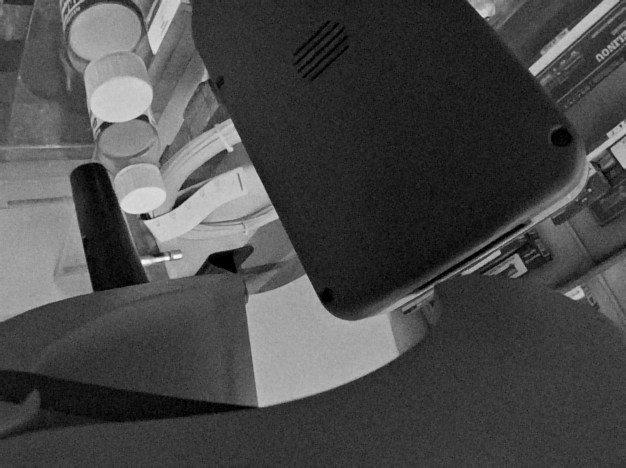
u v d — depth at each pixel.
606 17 1.334
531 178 0.098
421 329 2.292
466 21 0.107
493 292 0.070
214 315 0.090
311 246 0.133
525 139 0.099
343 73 0.128
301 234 0.135
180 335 0.081
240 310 0.111
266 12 0.147
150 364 0.074
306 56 0.136
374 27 0.122
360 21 0.125
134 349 0.070
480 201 0.105
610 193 1.538
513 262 1.864
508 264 1.882
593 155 1.433
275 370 1.695
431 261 0.112
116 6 0.184
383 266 0.120
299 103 0.137
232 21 0.156
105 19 0.188
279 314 1.853
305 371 1.766
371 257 0.122
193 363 0.084
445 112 0.110
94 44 0.197
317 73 0.134
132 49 0.213
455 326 0.051
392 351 2.090
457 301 0.062
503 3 0.373
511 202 0.100
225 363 0.094
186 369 0.082
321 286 0.131
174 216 0.442
